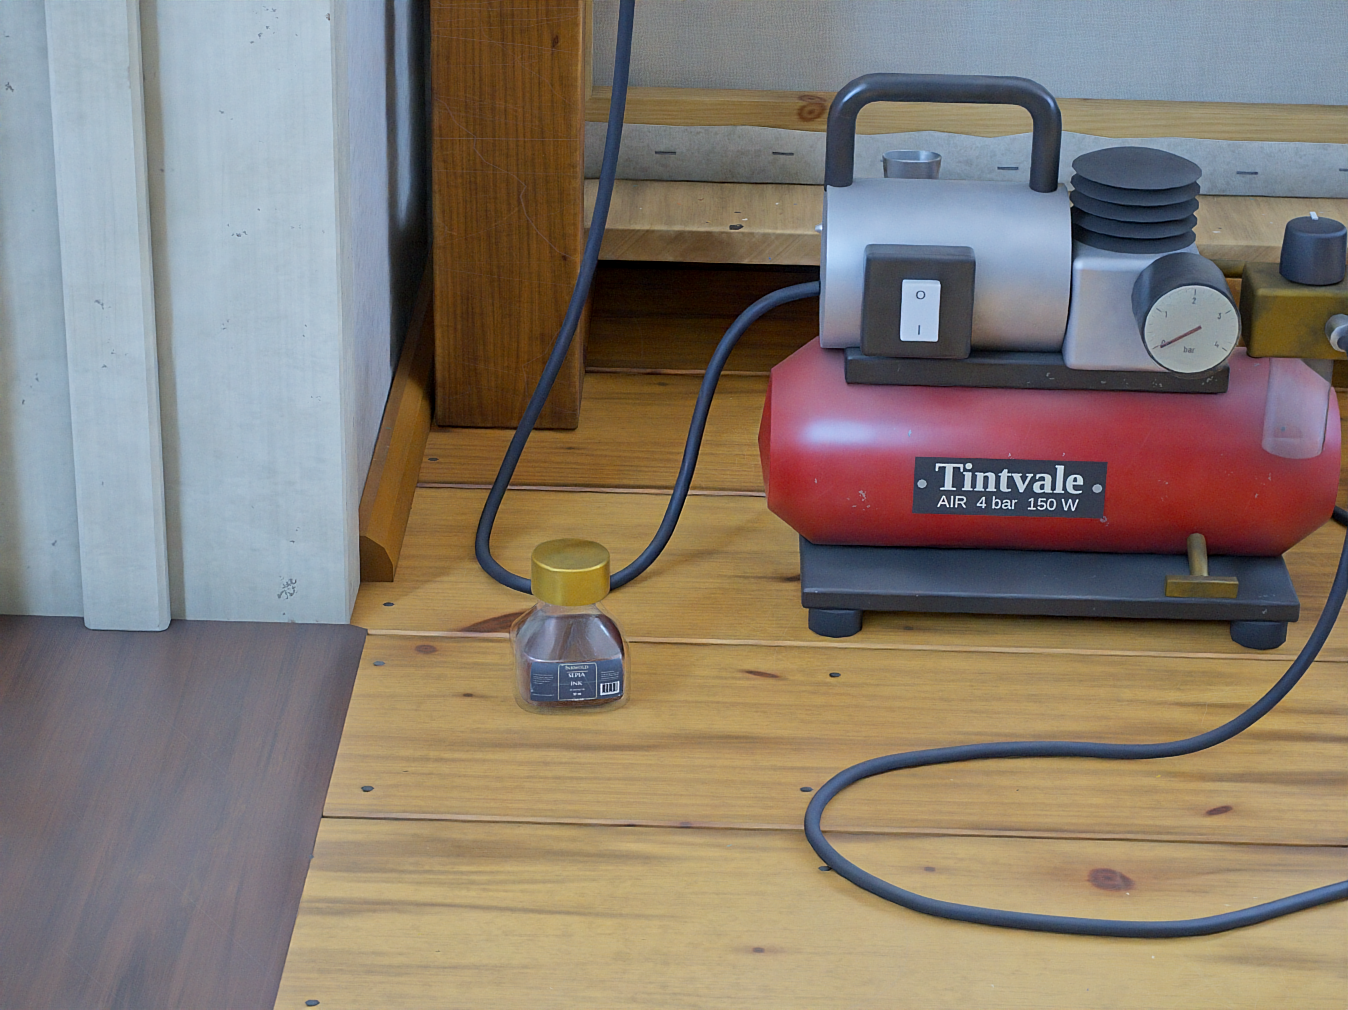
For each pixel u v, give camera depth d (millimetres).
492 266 1478
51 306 1255
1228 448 1291
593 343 1619
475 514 1421
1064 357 1286
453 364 1499
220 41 1208
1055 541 1318
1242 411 1293
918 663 1295
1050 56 1564
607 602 1341
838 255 1268
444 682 1271
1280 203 1569
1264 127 1559
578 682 1237
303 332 1258
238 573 1303
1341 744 1238
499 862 1142
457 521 1414
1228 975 1083
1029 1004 1063
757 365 1596
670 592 1351
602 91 1567
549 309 1486
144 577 1290
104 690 1253
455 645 1301
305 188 1232
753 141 1568
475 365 1499
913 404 1295
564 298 1484
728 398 1556
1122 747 1219
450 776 1199
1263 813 1186
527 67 1437
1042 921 1102
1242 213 1553
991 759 1221
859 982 1074
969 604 1307
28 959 1072
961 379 1292
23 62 1214
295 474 1284
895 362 1290
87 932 1088
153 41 1209
